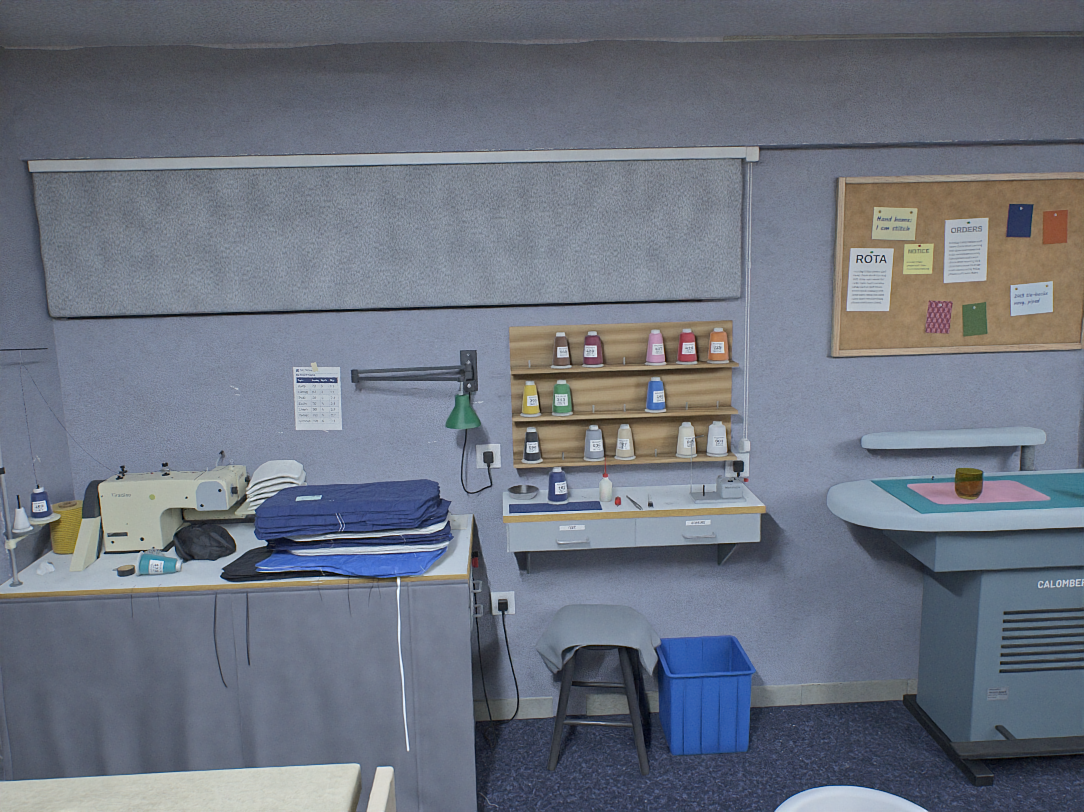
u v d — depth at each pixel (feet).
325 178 9.048
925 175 9.465
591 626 9.462
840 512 8.816
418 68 8.818
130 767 8.182
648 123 9.030
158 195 8.979
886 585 10.375
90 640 7.963
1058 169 9.598
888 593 10.395
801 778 9.127
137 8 7.341
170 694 8.065
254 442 9.676
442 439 9.780
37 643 7.940
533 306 9.568
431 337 9.570
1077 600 8.881
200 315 9.448
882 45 9.012
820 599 10.363
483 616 10.181
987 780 8.900
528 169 9.141
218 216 9.065
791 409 9.928
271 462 9.536
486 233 9.223
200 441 9.643
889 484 9.349
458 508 9.933
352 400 9.649
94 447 9.594
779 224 9.547
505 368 9.674
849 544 10.257
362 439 9.733
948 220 9.585
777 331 9.758
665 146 9.086
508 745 9.858
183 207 9.008
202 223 9.072
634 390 9.750
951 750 9.363
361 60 8.776
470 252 9.254
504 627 10.130
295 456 9.728
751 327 9.735
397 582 8.023
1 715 7.994
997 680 8.996
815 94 9.065
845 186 9.465
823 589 10.342
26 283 8.838
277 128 8.850
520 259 9.306
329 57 8.755
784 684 10.536
